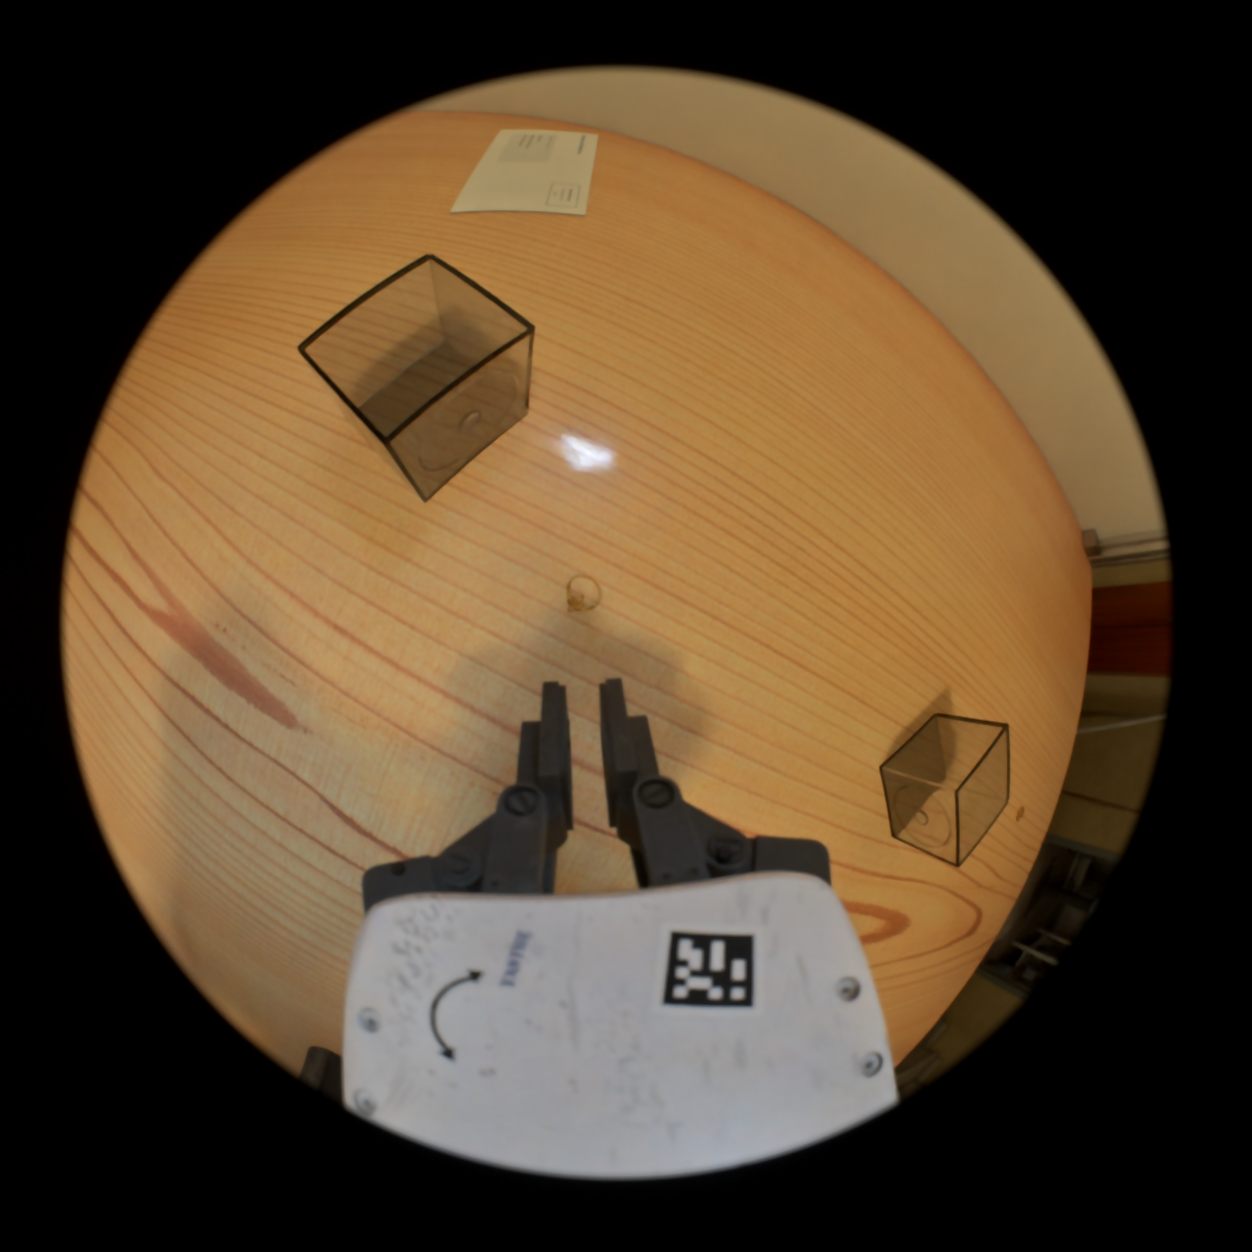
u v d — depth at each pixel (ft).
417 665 0.659
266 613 0.594
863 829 0.858
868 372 0.910
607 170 0.766
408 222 0.642
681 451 0.771
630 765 0.337
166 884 0.451
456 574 0.677
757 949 0.184
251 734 0.576
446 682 0.669
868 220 0.811
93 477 0.411
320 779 0.608
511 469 0.701
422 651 0.662
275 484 0.598
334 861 0.602
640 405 0.756
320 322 0.606
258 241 0.519
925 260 0.831
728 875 0.282
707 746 0.766
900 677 0.886
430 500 0.669
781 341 0.843
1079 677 1.300
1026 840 1.153
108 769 0.425
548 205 0.714
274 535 0.599
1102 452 0.878
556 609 0.713
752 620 0.793
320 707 0.615
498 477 0.696
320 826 0.601
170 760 0.508
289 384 0.597
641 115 0.669
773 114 0.517
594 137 0.753
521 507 0.704
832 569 0.841
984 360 1.074
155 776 0.487
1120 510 0.998
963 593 0.962
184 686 0.534
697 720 0.763
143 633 0.499
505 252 0.700
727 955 0.182
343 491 0.632
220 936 0.486
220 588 0.566
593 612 0.726
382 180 0.608
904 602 0.894
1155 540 0.828
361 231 0.612
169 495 0.520
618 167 0.774
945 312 1.001
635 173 0.786
